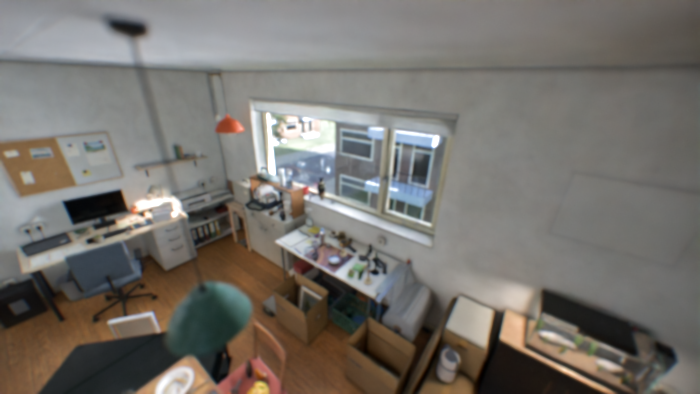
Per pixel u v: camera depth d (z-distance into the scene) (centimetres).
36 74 260.4
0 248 272.0
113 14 58.3
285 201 352.4
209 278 346.2
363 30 67.9
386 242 280.6
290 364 243.3
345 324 284.9
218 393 151.1
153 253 366.8
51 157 283.0
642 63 123.5
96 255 245.6
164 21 64.0
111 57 181.9
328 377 233.5
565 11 46.5
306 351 255.6
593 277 177.1
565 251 182.2
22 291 269.8
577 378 168.5
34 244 278.6
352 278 247.0
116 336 247.0
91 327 273.5
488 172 196.0
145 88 71.5
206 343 96.3
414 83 208.0
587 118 153.4
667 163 140.0
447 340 208.3
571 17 50.1
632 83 138.4
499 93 175.8
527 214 189.2
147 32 66.7
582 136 157.3
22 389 217.6
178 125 375.1
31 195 278.3
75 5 51.8
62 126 284.1
